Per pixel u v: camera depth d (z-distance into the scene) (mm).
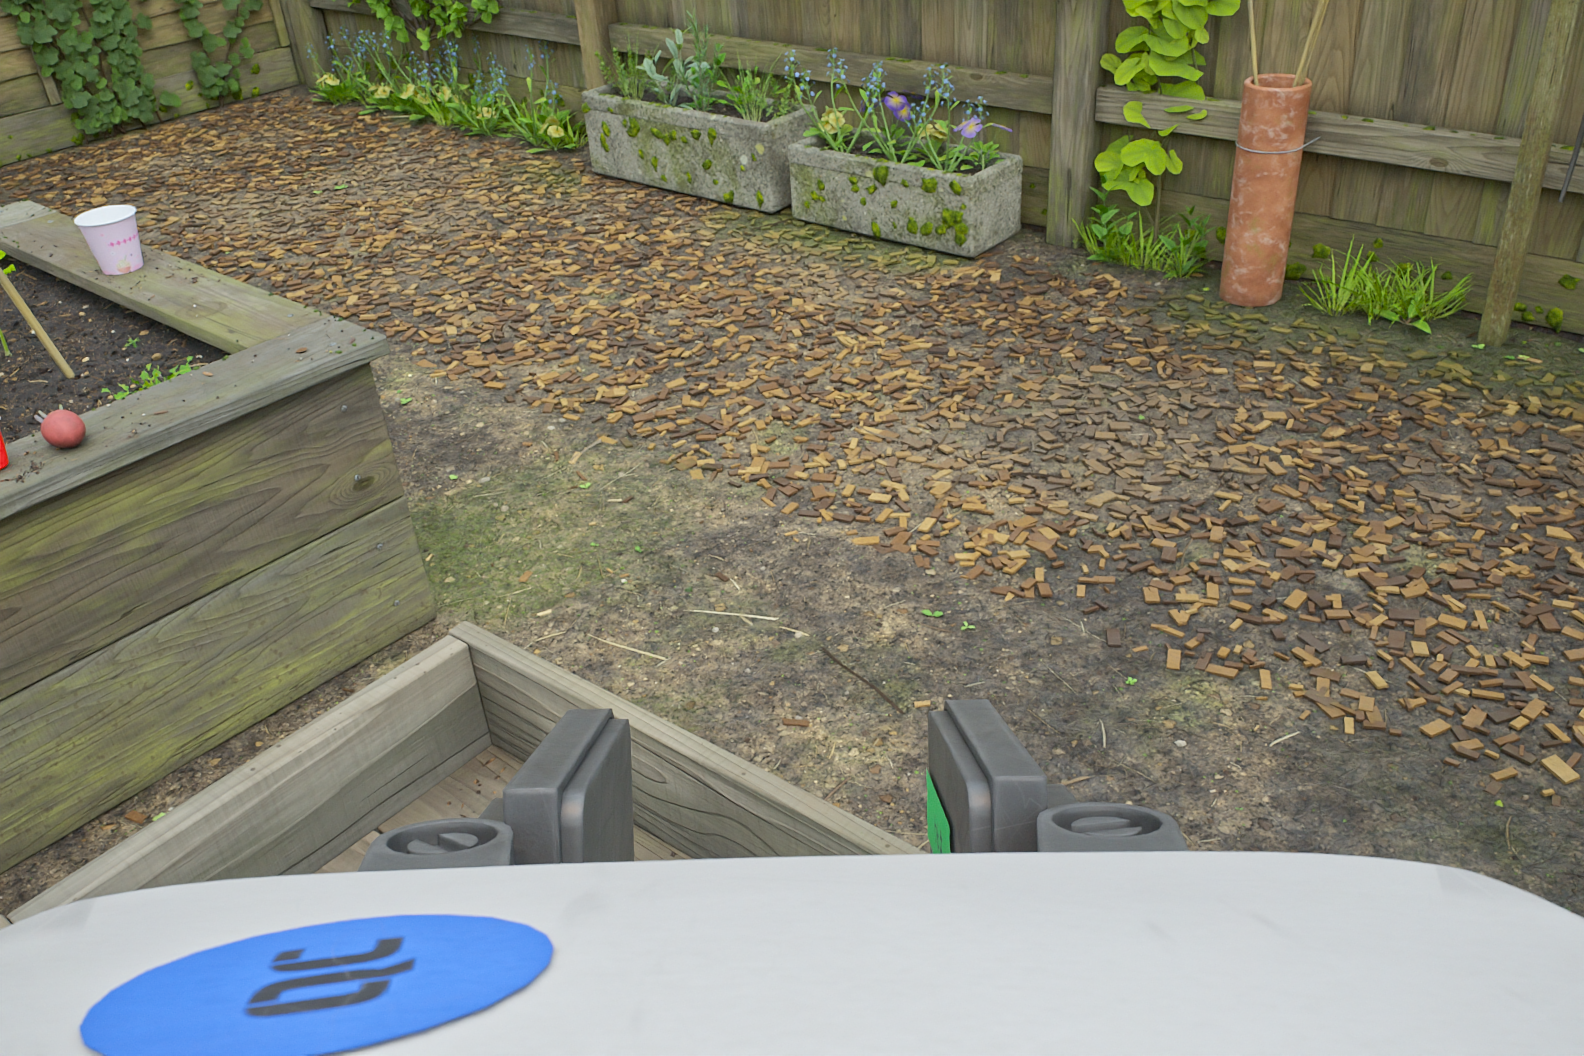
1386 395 2489
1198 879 78
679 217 3610
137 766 1746
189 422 1629
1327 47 2716
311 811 518
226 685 1811
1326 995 58
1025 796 123
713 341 2895
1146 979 59
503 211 3722
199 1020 57
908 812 1642
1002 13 3157
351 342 1787
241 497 1739
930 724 158
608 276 3252
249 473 1737
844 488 2335
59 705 1637
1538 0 2434
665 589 2091
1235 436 2396
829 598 2043
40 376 1916
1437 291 2794
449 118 4538
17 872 1647
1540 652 1844
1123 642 1915
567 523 2271
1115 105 3019
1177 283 2997
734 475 2395
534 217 3662
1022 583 2057
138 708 1721
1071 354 2728
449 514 2327
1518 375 2540
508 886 80
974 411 2551
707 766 485
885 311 2981
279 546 1805
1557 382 2507
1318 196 2870
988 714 150
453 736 567
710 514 2273
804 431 2524
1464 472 2255
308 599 1869
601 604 2059
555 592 2097
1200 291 2957
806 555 2144
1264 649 1886
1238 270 2844
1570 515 2115
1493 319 2614
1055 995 57
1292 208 2776
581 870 85
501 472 2441
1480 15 2507
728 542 2193
